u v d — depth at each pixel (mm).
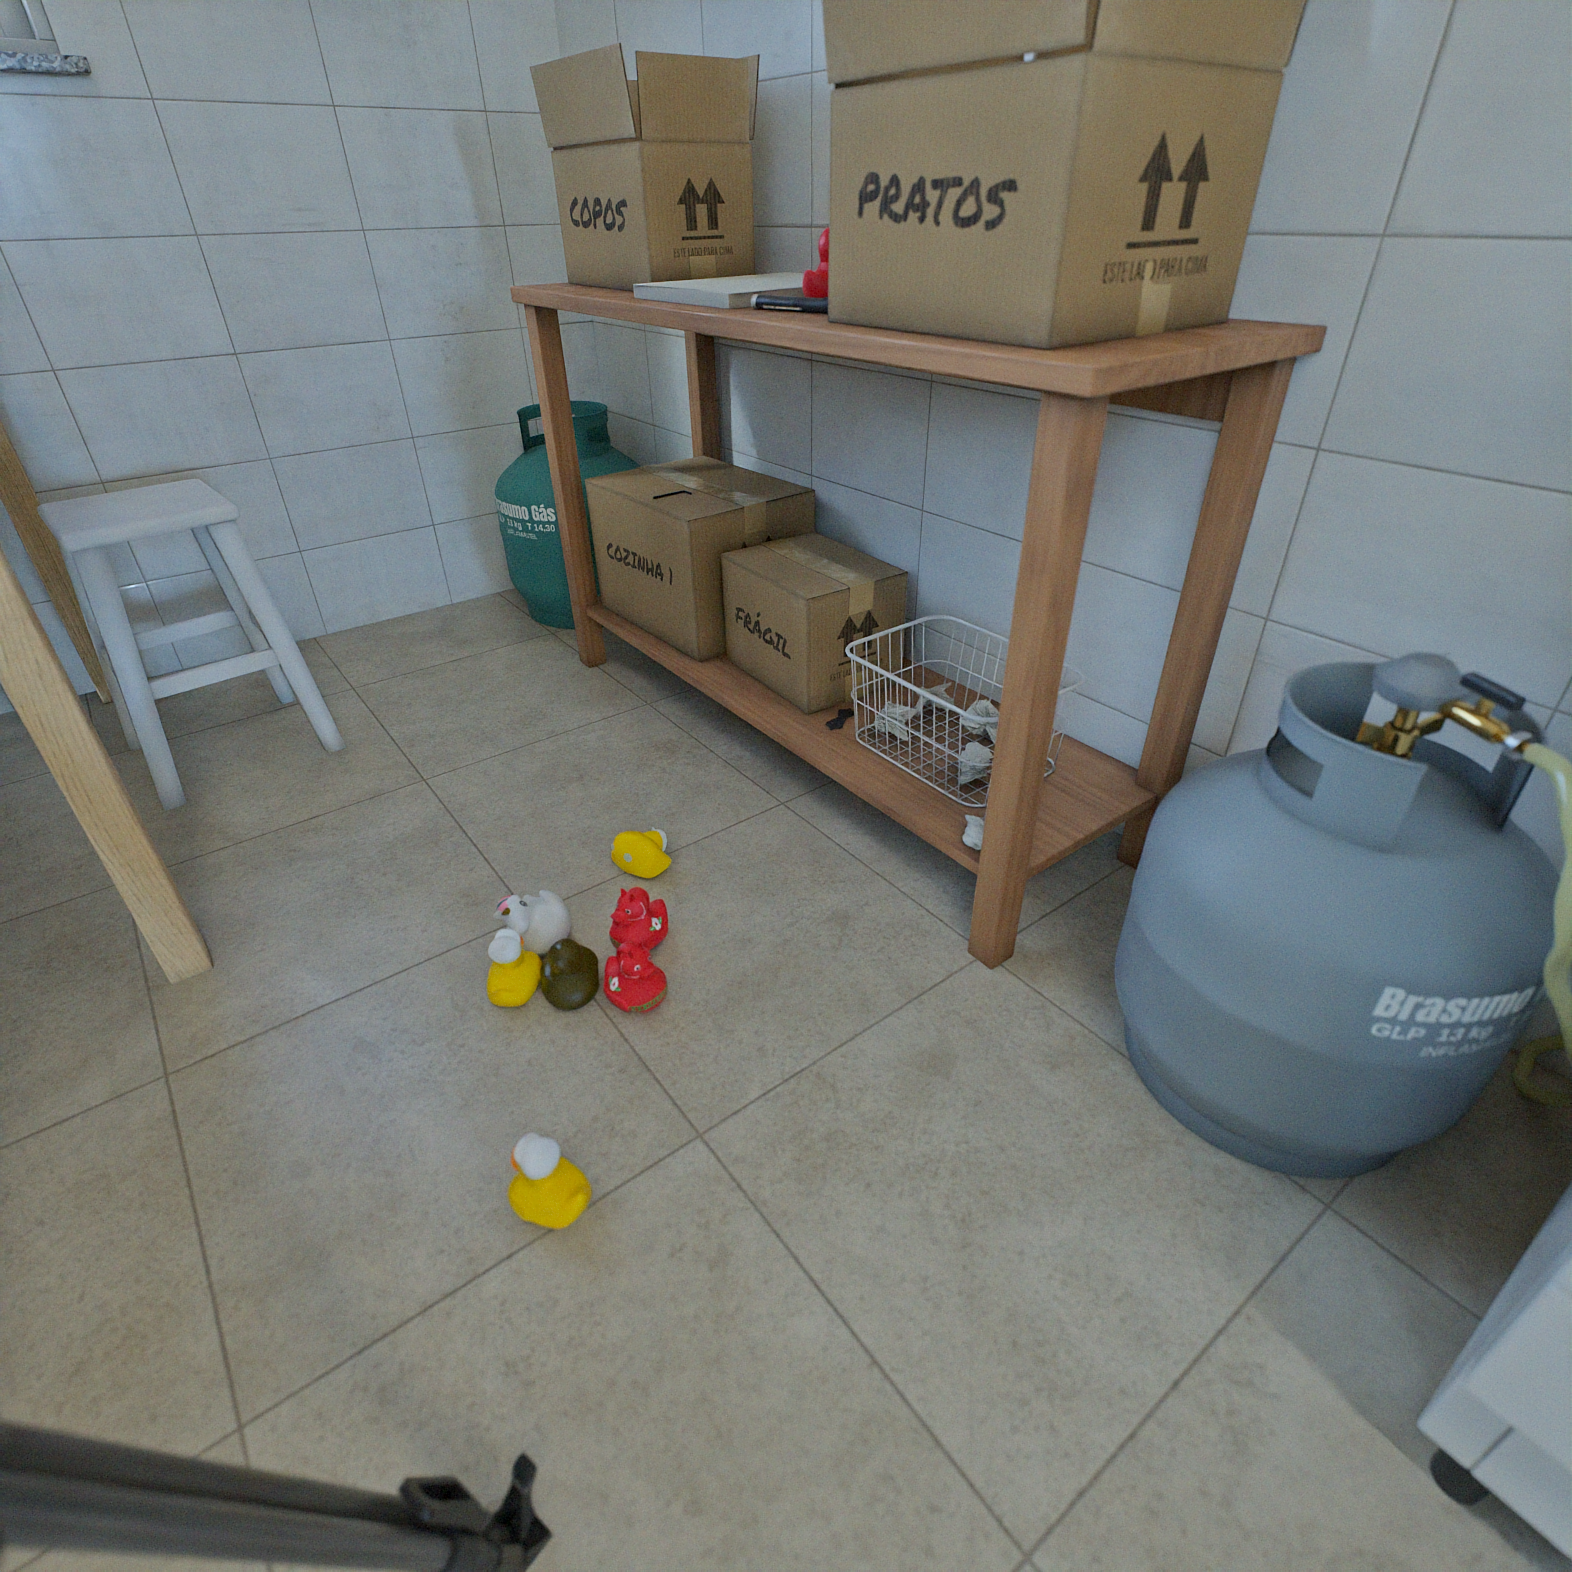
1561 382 805
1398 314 883
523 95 1869
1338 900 747
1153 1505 682
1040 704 945
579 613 1857
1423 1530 667
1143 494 1166
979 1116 972
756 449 1806
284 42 1614
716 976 1154
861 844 1385
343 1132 968
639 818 1453
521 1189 868
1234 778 871
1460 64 786
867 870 1331
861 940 1206
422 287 1910
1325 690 867
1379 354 907
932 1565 655
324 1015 1109
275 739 1688
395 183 1802
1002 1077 1015
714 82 1299
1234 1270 830
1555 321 794
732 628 1569
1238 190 879
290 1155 946
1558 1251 549
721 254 1421
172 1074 1037
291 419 1870
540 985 1146
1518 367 825
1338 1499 684
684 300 1237
